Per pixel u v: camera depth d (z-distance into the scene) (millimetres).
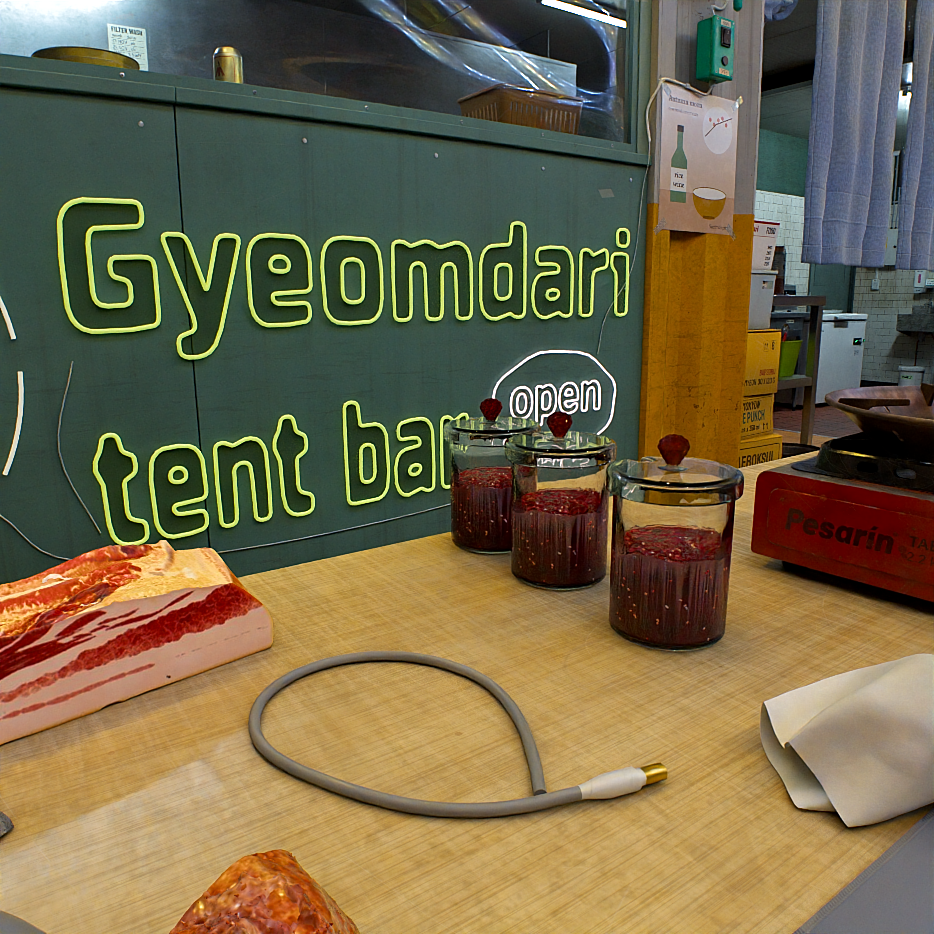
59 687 401
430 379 1495
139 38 2956
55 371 1106
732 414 2083
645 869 297
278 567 1376
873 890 277
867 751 322
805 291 7476
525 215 1559
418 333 1461
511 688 443
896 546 538
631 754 376
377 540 1490
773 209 6941
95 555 483
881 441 595
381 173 1355
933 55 2687
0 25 2676
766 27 4123
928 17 2581
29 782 353
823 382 6697
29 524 1121
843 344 6789
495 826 324
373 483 1462
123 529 1204
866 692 330
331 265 1332
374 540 1486
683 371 1948
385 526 1495
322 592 594
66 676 403
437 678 456
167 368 1201
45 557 1143
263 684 450
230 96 1168
